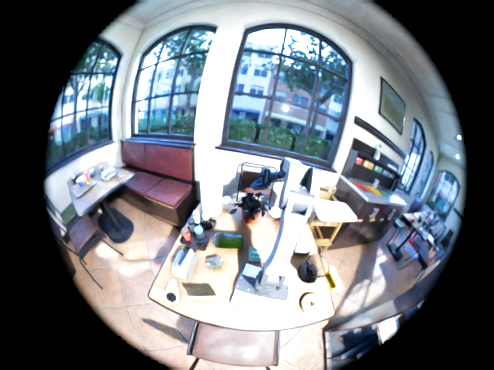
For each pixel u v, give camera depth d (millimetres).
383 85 641
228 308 228
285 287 314
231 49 740
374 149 1045
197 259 383
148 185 1097
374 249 1087
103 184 479
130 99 928
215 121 1097
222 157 1261
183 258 364
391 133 921
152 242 865
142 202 1032
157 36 460
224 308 225
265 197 1452
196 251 418
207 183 540
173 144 1134
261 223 664
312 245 546
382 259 853
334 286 432
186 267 290
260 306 243
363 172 1196
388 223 982
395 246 965
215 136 1165
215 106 1030
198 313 179
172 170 1254
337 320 331
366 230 1005
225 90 957
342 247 1131
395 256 766
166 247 895
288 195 277
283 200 271
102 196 393
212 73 869
